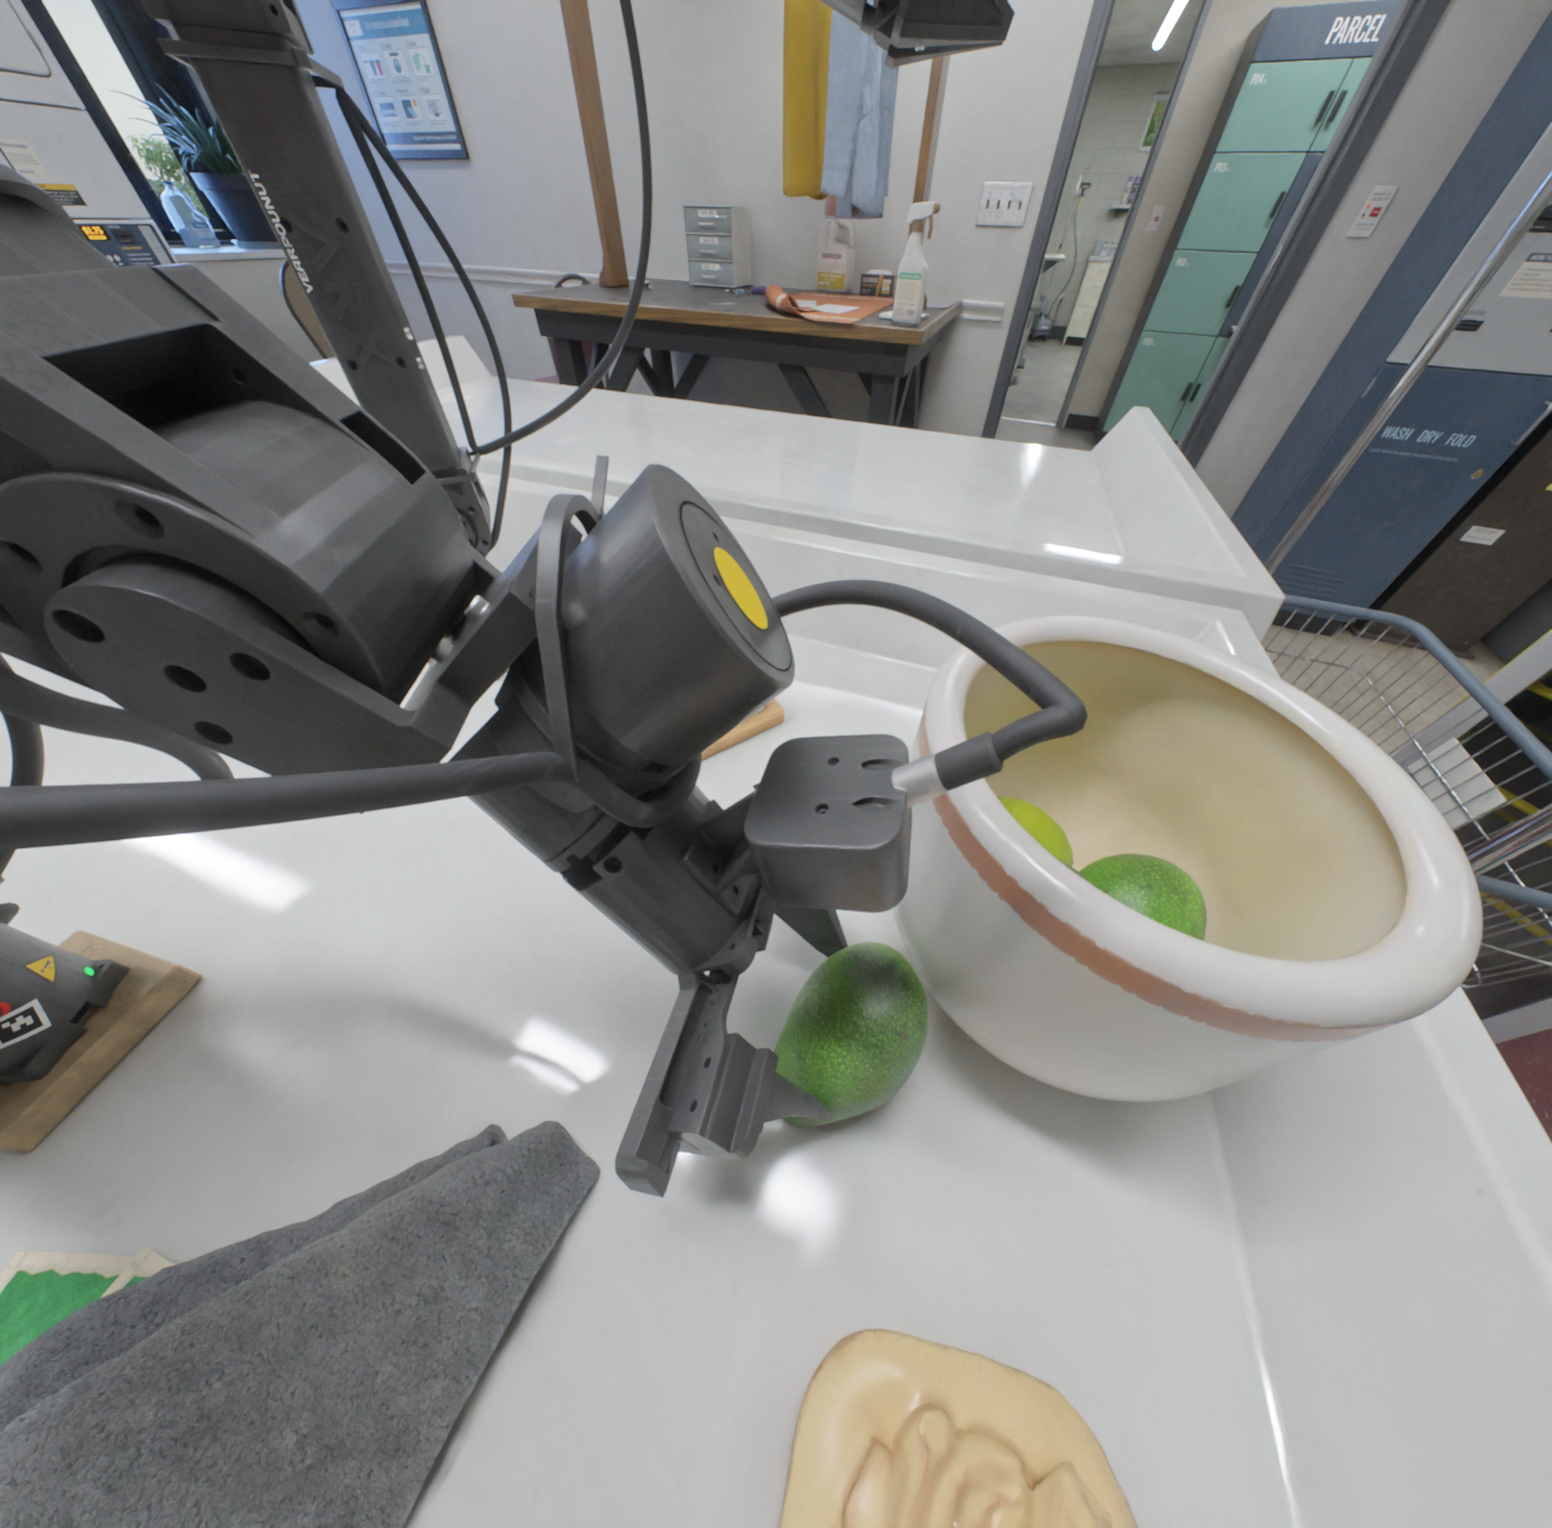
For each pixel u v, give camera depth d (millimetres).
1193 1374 194
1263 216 2980
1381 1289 181
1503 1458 148
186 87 2891
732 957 164
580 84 1864
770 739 427
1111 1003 151
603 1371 192
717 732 131
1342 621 2080
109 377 85
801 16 1496
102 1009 257
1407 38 1475
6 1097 231
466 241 2926
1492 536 1841
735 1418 185
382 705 103
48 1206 220
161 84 2864
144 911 312
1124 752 282
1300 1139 219
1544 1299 155
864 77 1474
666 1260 212
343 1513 163
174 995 273
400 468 126
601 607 107
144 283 91
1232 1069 158
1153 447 768
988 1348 198
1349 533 1900
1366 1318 181
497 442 421
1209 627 418
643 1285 207
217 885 325
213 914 311
